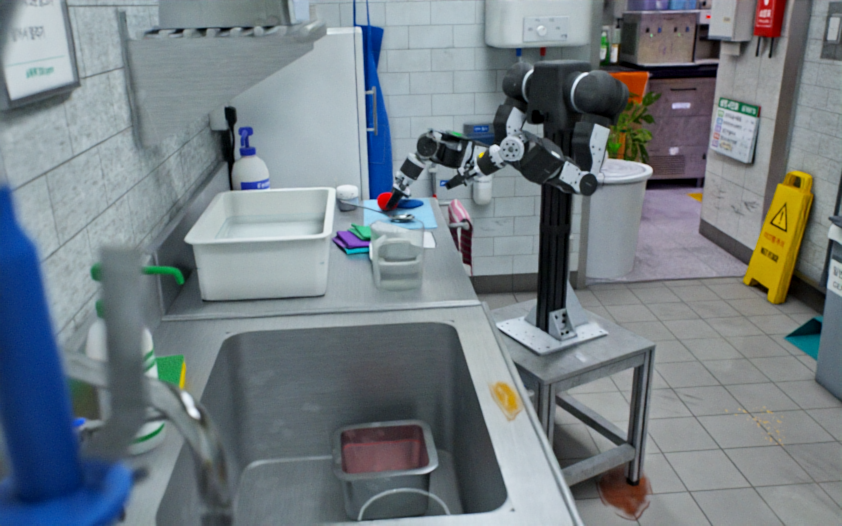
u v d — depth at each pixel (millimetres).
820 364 2734
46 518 288
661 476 2244
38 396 280
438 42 3245
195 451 526
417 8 3189
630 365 2024
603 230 3735
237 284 1412
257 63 1285
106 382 290
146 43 1260
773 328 3223
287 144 2110
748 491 2167
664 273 3893
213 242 1363
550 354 2003
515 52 3286
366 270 1574
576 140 1784
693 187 5635
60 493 295
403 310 1365
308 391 1341
